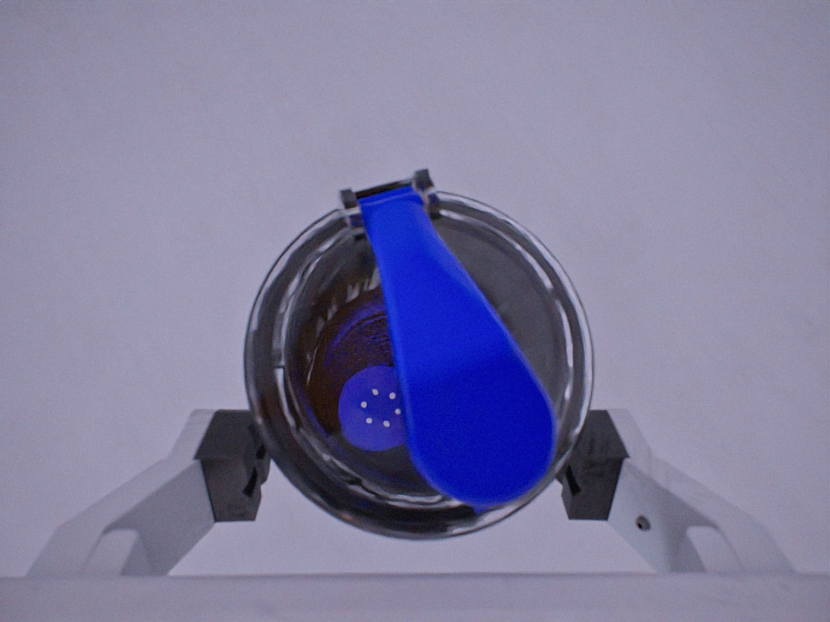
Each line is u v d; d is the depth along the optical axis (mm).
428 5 432
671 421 357
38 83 405
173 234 379
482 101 412
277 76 412
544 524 339
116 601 72
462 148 402
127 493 98
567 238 387
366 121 405
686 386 363
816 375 367
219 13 424
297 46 419
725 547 88
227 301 368
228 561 329
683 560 92
